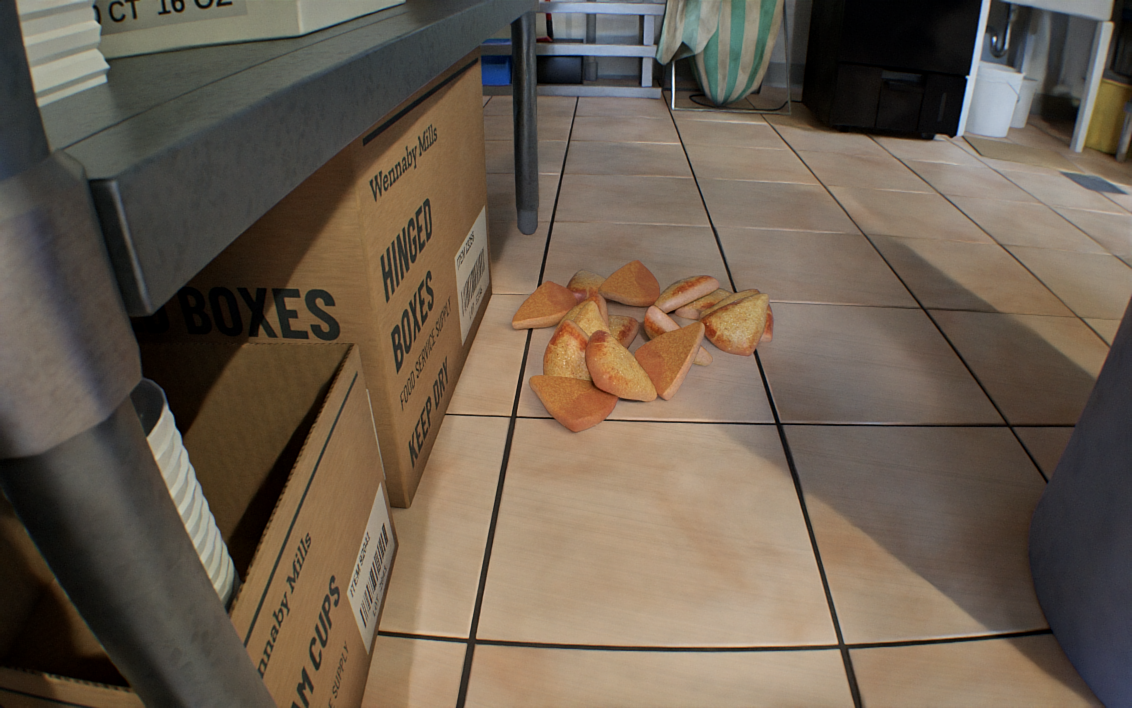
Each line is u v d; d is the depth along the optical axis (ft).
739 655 1.713
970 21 5.722
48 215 0.382
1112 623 1.448
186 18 1.235
